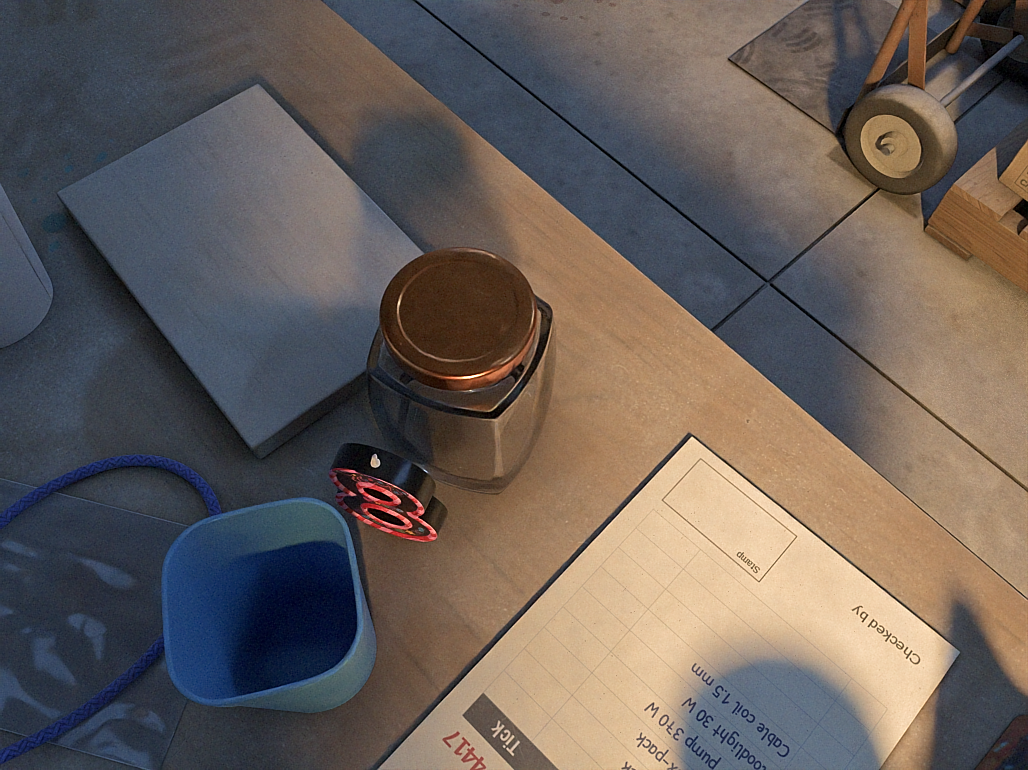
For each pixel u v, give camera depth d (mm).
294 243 459
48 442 421
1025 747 358
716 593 386
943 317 1476
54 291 461
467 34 1792
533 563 394
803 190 1604
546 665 371
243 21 560
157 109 523
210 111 503
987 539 1293
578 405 432
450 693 365
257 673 355
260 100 507
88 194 473
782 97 1710
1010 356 1441
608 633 378
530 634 377
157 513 404
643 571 390
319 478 413
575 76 1737
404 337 329
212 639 317
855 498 410
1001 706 367
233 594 338
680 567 391
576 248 477
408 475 330
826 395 1404
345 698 349
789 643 376
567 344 448
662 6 1836
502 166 504
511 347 328
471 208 490
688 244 1544
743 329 1462
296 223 465
